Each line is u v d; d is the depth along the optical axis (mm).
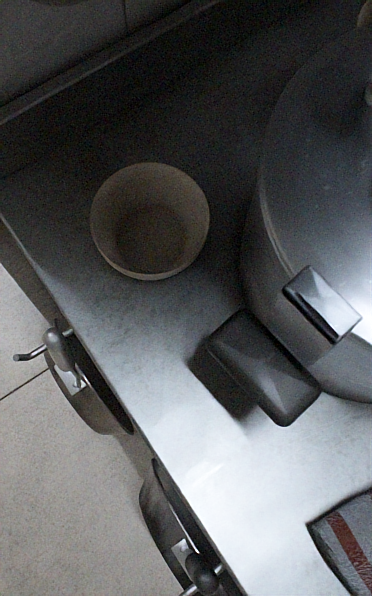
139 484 1300
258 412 504
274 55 599
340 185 363
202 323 523
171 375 510
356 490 490
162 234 538
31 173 557
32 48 479
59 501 1286
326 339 309
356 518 446
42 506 1283
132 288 530
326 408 507
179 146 569
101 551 1262
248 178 562
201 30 545
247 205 555
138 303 527
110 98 549
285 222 362
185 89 586
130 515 1283
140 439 1326
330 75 388
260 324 396
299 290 310
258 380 384
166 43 530
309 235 358
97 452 1316
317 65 393
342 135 372
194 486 487
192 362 514
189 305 527
